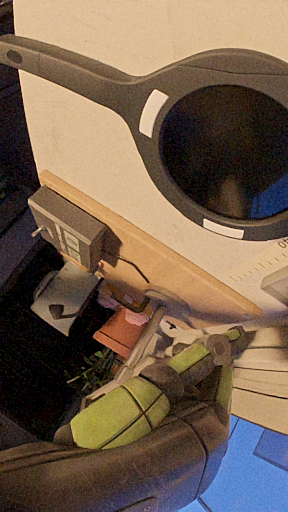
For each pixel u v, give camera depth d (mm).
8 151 2087
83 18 90
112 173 208
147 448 55
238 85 80
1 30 818
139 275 347
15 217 1891
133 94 110
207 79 85
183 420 68
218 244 210
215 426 67
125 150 175
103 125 163
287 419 223
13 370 3152
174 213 209
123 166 192
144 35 90
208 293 273
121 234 268
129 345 560
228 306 273
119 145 174
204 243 221
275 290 206
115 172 204
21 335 5098
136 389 76
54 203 259
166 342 778
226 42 76
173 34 84
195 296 300
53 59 103
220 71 78
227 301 263
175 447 57
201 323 383
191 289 289
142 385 78
